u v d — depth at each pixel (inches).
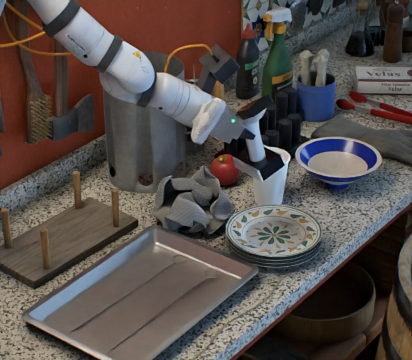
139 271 81.14
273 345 97.46
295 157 97.58
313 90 102.41
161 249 83.85
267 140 92.82
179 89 72.74
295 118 96.50
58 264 80.78
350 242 84.75
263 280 80.06
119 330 74.62
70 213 87.47
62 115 87.77
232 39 109.88
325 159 94.22
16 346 73.20
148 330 74.60
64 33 67.76
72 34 67.76
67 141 93.36
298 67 116.22
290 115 97.07
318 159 93.95
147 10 96.92
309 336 99.49
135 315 76.16
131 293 78.58
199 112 73.80
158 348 71.04
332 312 104.11
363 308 100.09
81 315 76.21
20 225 87.33
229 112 75.13
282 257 80.38
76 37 67.90
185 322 75.39
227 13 107.67
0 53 83.48
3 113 85.79
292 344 99.70
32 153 90.11
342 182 89.70
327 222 87.41
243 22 110.06
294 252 80.39
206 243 84.70
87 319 75.48
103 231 84.95
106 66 69.05
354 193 91.62
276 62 104.06
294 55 119.26
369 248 105.95
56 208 89.72
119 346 73.02
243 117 76.31
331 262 82.88
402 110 104.26
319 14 122.53
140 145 89.54
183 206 85.04
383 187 92.51
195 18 103.41
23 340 73.79
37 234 84.62
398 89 109.17
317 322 98.55
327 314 103.83
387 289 106.58
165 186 89.96
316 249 81.80
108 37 69.20
